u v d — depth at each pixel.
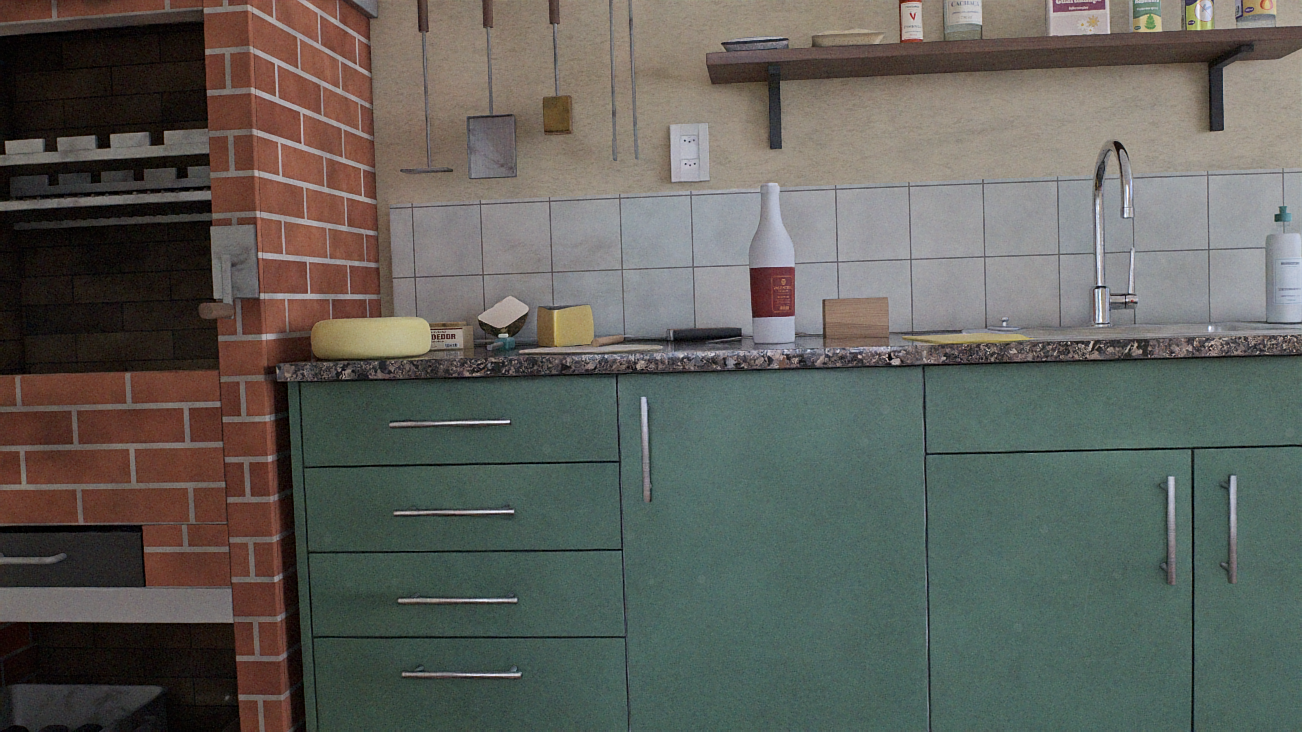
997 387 1.820
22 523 1.976
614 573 1.897
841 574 1.860
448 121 2.475
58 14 1.921
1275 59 2.300
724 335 2.320
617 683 1.906
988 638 1.842
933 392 1.831
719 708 1.892
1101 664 1.827
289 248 2.032
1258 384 1.780
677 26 2.416
